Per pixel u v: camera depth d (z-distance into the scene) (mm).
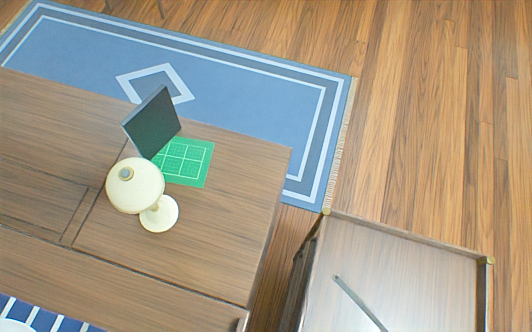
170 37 2258
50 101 975
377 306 818
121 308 744
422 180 1863
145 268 783
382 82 2152
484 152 1951
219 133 944
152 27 2294
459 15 2443
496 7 2494
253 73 2144
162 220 807
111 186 615
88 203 846
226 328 733
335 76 2153
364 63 2216
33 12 2328
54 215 830
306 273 1134
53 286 760
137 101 2028
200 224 832
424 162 1912
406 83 2154
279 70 2161
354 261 863
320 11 2415
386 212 1777
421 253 877
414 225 1751
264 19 2363
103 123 948
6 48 2181
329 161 1890
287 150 927
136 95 2047
